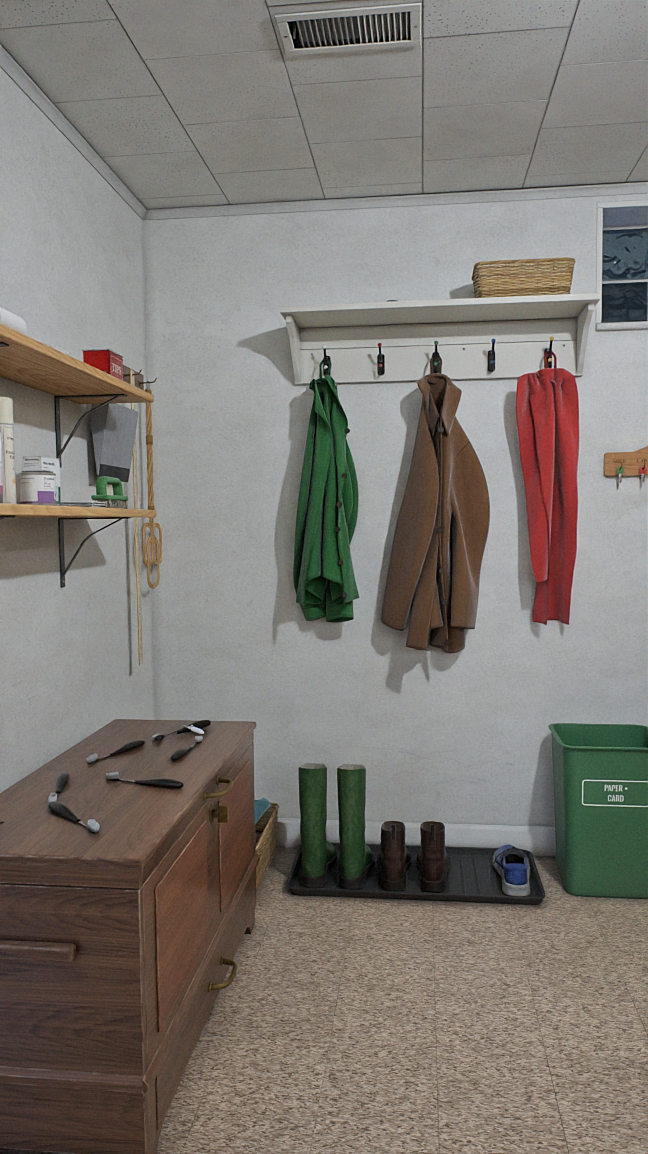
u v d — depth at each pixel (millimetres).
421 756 2844
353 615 2747
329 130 2256
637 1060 1746
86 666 2344
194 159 2427
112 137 2284
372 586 2824
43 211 2085
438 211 2715
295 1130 1556
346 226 2752
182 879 1619
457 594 2625
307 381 2782
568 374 2596
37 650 2046
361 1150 1504
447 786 2841
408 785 2857
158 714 2944
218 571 2883
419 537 2610
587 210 2661
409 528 2654
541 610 2704
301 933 2302
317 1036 1839
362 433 2793
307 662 2868
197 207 2785
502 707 2801
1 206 1877
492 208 2694
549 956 2166
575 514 2642
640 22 1781
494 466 2749
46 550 2097
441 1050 1786
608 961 2138
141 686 2802
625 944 2223
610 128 2262
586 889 2501
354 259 2757
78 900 1399
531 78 2002
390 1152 1499
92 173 2396
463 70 1964
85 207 2346
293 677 2878
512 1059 1754
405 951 2199
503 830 2819
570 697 2772
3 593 1881
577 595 2747
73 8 1712
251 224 2788
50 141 2125
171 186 2619
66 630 2213
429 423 2658
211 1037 1840
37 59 1897
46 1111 1433
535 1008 1936
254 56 1894
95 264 2417
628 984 2032
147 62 1914
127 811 1605
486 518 2691
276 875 2682
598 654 2752
